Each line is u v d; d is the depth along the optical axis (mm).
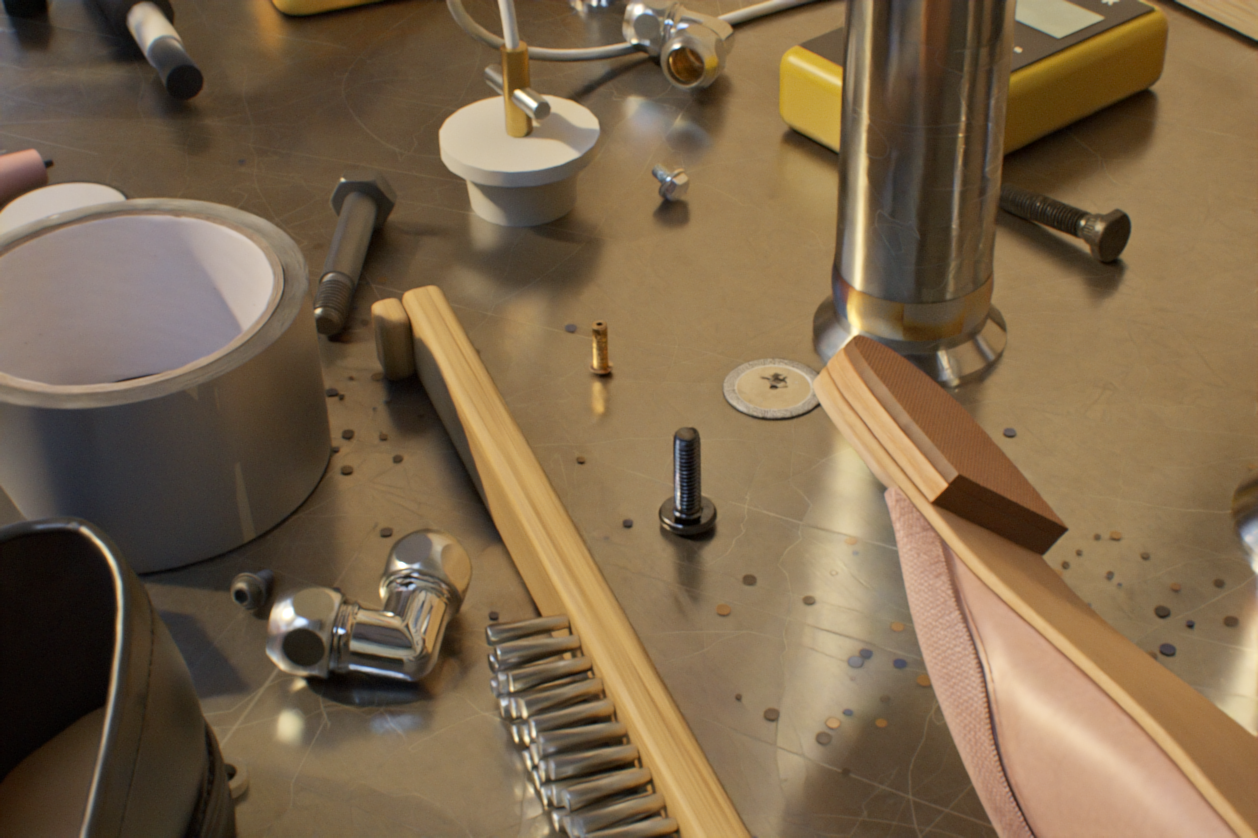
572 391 665
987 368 668
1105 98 797
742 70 842
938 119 611
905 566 477
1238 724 490
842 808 518
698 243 736
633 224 747
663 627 574
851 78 620
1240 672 553
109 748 432
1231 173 765
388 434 649
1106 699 442
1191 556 592
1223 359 670
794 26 873
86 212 645
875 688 552
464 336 643
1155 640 564
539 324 697
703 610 579
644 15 832
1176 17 871
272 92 838
